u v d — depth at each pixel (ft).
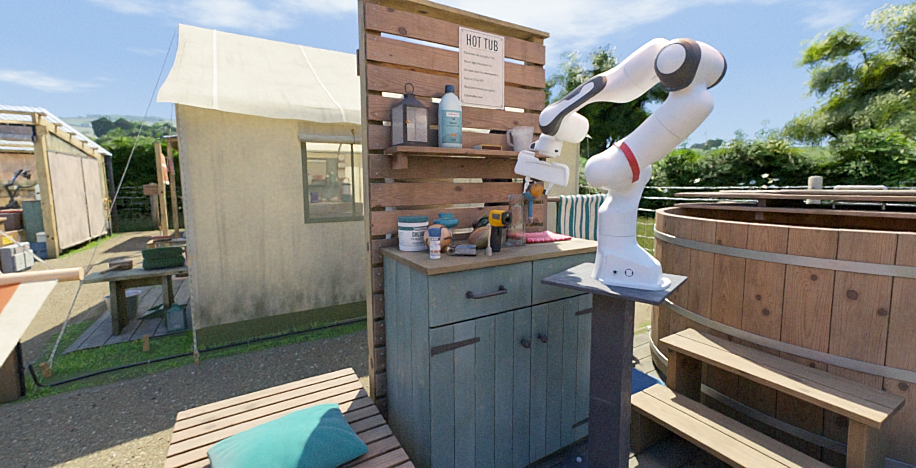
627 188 3.763
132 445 5.541
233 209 8.747
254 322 9.192
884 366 4.472
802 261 4.860
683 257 6.388
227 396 6.713
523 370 4.491
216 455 3.508
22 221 26.003
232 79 9.937
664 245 7.000
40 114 19.115
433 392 3.875
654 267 3.553
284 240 9.371
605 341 3.866
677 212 8.753
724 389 5.744
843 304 4.640
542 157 5.719
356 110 10.022
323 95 10.692
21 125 18.800
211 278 8.631
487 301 4.128
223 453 3.468
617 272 3.659
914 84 27.688
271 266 9.252
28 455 5.434
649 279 3.532
